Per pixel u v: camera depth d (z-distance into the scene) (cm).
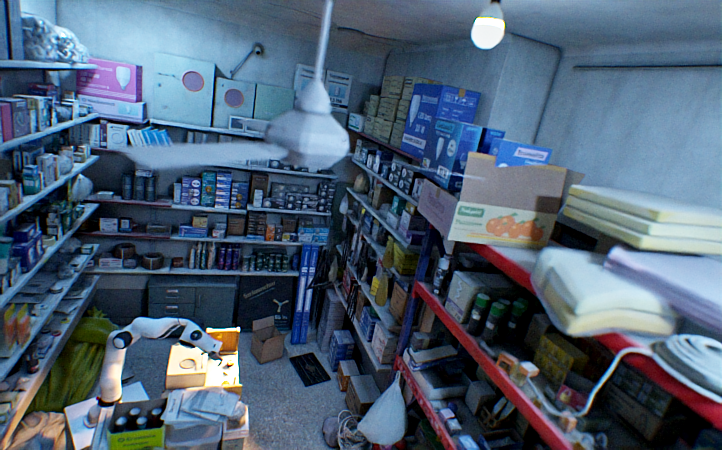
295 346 461.3
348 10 267.7
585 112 239.1
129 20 349.4
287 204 425.3
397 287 324.6
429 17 242.9
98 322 372.7
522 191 196.4
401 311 315.3
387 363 334.2
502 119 262.4
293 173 413.6
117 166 385.8
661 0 145.9
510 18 209.9
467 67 286.8
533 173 196.2
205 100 367.9
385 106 346.1
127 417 218.2
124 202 366.7
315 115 117.8
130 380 368.8
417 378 258.0
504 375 182.4
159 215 413.9
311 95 118.1
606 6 163.5
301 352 452.9
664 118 196.1
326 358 450.9
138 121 354.8
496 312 197.5
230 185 400.7
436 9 220.7
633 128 210.5
